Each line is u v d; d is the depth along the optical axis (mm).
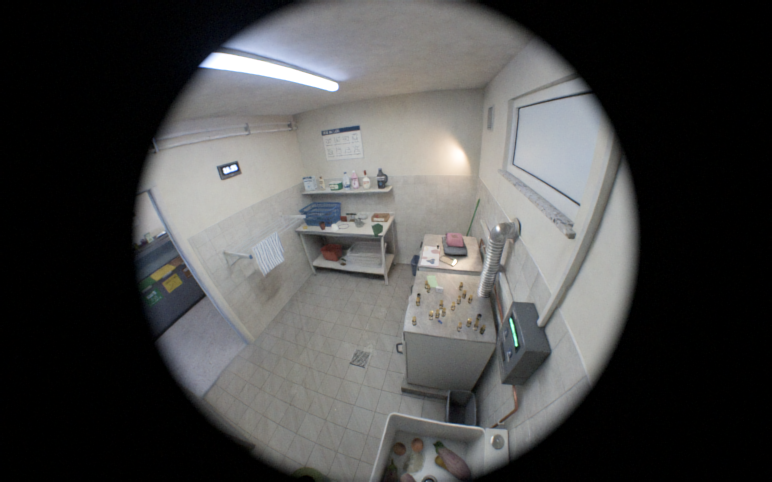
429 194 2603
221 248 1745
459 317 1187
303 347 2069
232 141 1737
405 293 2716
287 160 2556
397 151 2431
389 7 490
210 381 1631
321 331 2258
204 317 2461
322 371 1816
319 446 1217
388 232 3094
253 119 1931
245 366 1836
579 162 551
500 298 1214
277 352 2010
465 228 2707
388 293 2746
